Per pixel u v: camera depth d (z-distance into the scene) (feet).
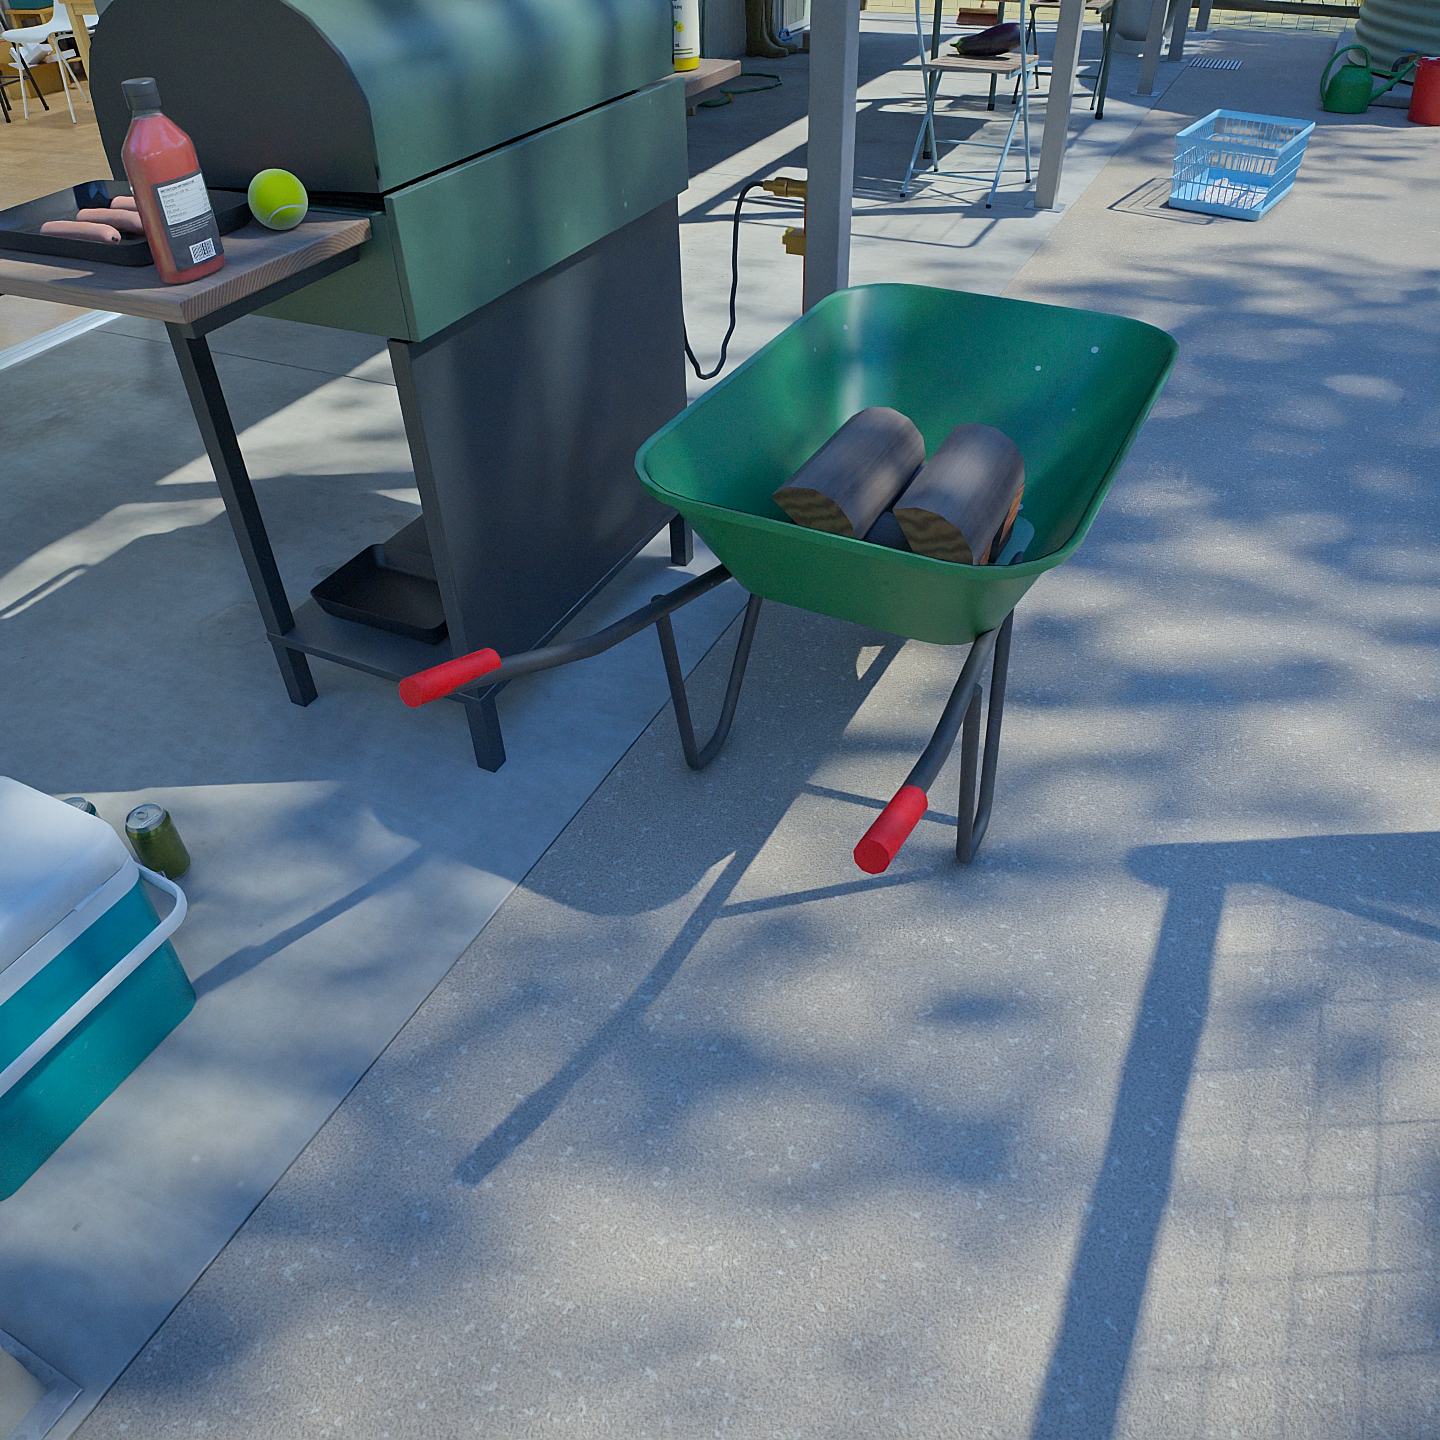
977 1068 4.676
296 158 4.308
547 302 5.436
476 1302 4.002
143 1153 4.480
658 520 7.161
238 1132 4.546
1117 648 6.874
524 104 4.848
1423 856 5.481
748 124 17.958
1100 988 4.961
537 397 5.580
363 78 4.032
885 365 6.464
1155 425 9.197
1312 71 20.576
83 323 11.936
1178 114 17.884
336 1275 4.088
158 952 4.719
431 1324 3.946
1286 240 12.825
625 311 6.112
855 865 5.578
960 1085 4.618
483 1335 3.912
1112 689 6.570
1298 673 6.629
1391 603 7.154
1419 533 7.801
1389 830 5.625
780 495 5.319
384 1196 4.323
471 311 4.826
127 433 9.750
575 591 6.447
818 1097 4.600
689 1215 4.232
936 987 4.999
